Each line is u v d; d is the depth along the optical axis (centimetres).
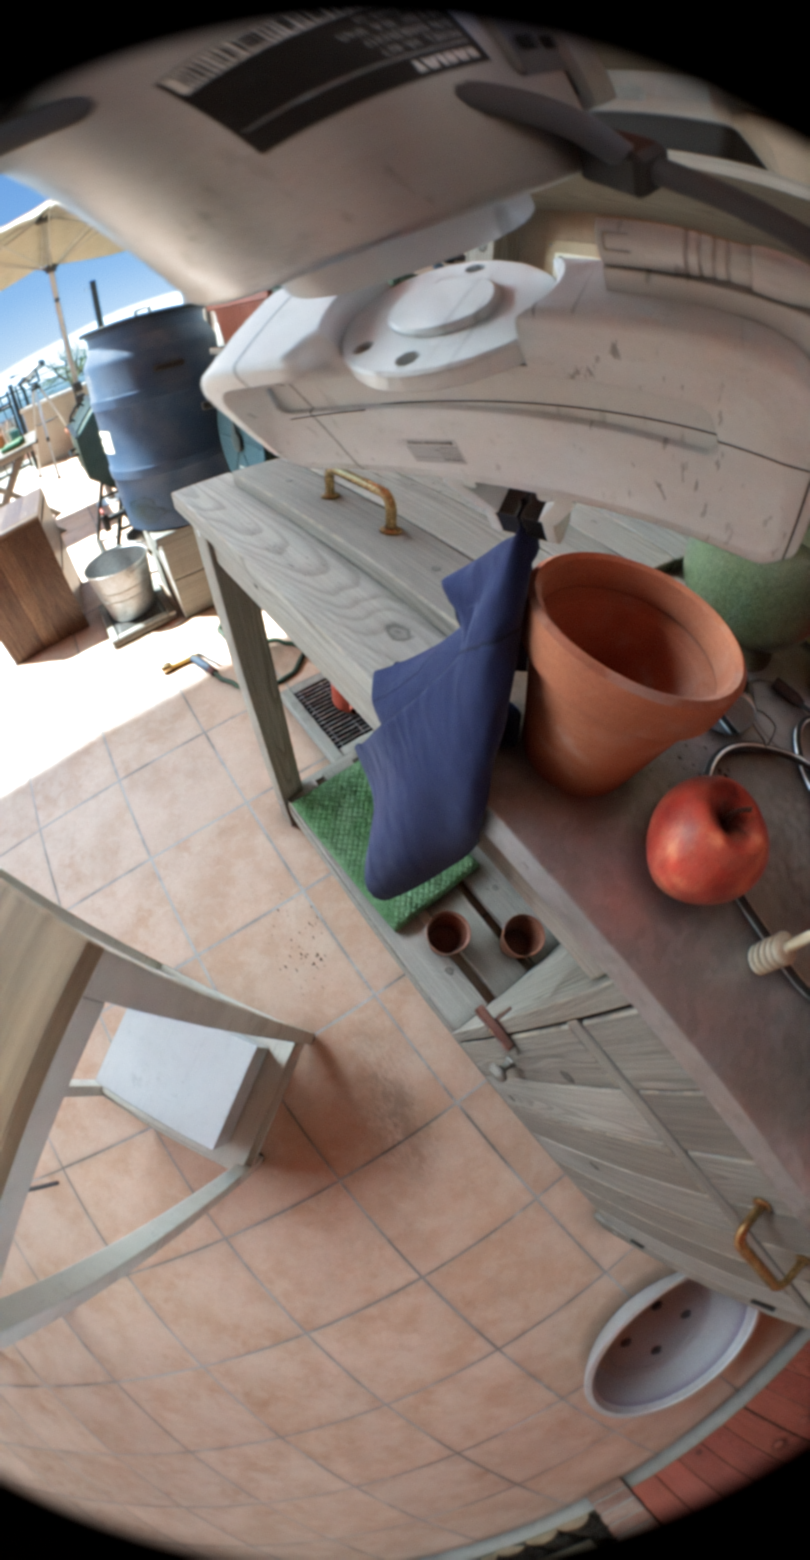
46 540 138.8
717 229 13.7
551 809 26.2
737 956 20.9
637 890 23.4
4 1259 11.6
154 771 136.8
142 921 111.8
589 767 23.1
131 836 124.9
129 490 130.2
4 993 17.4
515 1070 59.0
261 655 77.0
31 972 18.1
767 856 18.4
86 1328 48.1
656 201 13.6
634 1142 34.5
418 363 7.8
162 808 129.9
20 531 128.9
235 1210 74.9
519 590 18.8
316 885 117.9
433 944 95.6
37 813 128.8
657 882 22.1
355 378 10.5
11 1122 14.1
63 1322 47.3
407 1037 98.0
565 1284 61.9
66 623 171.2
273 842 124.3
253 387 11.6
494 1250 69.4
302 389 11.8
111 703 152.9
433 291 7.6
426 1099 90.3
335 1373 49.8
